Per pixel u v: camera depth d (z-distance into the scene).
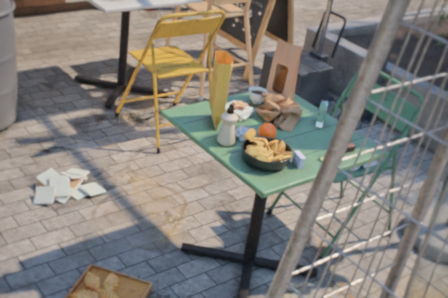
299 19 6.513
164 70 3.977
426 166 4.331
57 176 3.545
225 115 2.672
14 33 3.830
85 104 4.439
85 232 3.300
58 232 3.272
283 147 2.688
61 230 3.289
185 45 5.554
